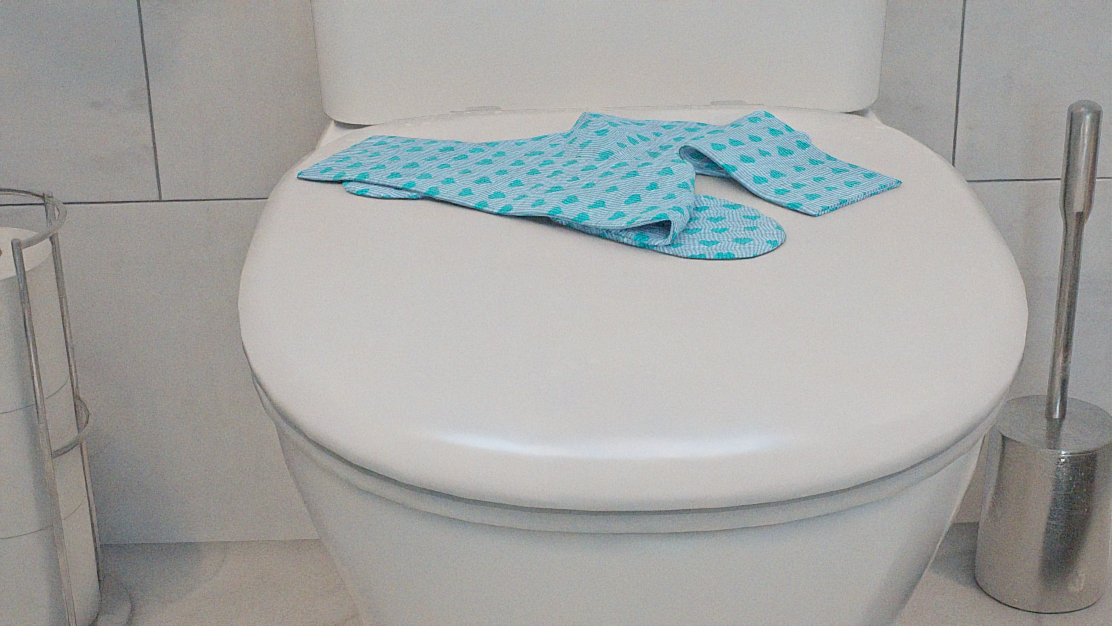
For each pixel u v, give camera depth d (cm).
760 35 120.8
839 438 74.1
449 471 73.5
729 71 121.8
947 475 82.2
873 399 76.6
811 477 72.7
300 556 153.8
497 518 75.3
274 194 101.9
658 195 93.0
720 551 76.7
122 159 142.7
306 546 155.2
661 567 76.9
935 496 81.8
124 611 145.2
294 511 155.2
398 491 77.0
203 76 140.1
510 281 87.5
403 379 79.0
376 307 85.5
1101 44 140.0
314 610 146.5
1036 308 148.7
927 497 81.1
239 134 142.0
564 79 121.9
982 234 92.9
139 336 148.7
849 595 80.9
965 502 155.7
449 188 97.5
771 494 72.5
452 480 73.4
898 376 78.4
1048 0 138.6
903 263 88.9
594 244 91.4
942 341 81.5
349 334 83.2
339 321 84.5
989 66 140.6
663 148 102.9
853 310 84.0
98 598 144.6
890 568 81.8
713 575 77.2
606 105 122.7
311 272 89.8
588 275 87.9
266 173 143.3
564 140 104.3
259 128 141.8
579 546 76.5
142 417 151.6
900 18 139.0
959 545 153.2
